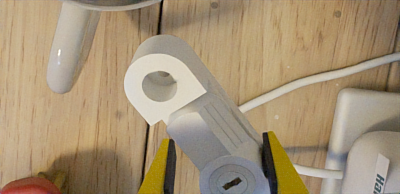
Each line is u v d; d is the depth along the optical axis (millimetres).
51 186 287
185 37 312
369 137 303
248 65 321
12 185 282
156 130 322
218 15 312
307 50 324
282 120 332
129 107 317
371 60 327
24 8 297
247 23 315
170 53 173
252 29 316
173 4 307
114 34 306
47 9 299
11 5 295
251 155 184
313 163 341
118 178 326
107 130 318
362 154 297
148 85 185
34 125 312
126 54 310
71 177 321
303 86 329
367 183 284
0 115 308
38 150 315
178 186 332
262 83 325
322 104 333
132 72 174
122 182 326
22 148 314
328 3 319
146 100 179
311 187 344
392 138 293
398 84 337
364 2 322
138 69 174
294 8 317
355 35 326
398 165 263
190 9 309
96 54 308
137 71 174
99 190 326
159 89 188
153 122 182
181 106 179
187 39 312
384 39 329
